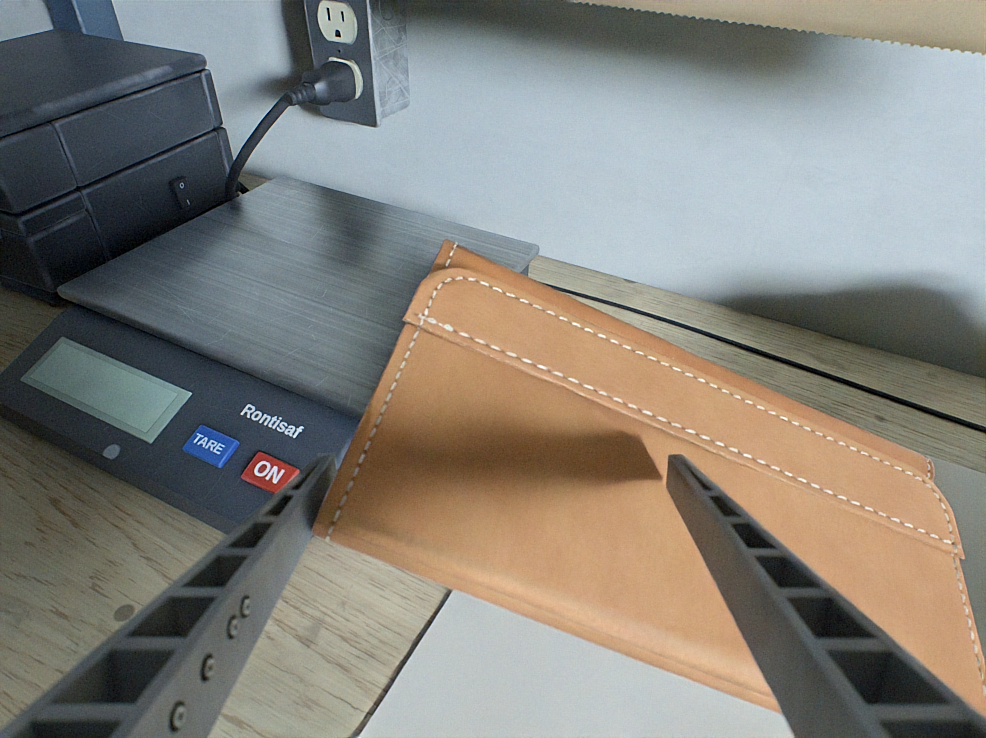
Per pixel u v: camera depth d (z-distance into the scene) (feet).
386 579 1.047
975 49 0.728
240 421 1.137
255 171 2.231
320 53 1.655
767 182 1.493
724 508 0.453
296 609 1.002
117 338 1.277
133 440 1.142
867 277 1.511
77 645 0.947
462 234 1.566
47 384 1.229
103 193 1.579
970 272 1.408
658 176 1.601
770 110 1.407
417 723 0.876
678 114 1.498
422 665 0.936
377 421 0.500
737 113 1.440
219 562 0.380
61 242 1.515
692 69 1.432
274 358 1.181
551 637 0.976
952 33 0.729
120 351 1.258
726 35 1.366
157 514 1.129
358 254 1.476
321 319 1.278
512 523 0.493
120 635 0.304
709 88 1.438
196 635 0.304
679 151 1.544
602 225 1.746
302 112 1.994
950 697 0.265
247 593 0.357
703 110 1.469
